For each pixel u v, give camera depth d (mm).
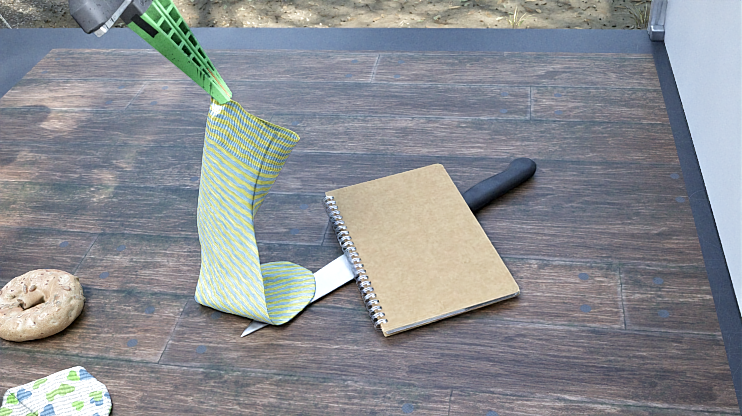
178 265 818
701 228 800
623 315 713
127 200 919
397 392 664
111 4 569
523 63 1108
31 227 892
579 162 907
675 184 860
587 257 778
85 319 765
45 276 777
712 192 822
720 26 817
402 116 1019
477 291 736
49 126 1074
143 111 1085
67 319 745
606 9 3023
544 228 819
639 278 749
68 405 670
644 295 730
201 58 651
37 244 866
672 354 672
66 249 855
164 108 1087
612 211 832
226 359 709
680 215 818
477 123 991
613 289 740
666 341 684
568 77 1066
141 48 1251
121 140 1028
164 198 916
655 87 1028
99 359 721
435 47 1170
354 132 997
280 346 717
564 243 798
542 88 1048
